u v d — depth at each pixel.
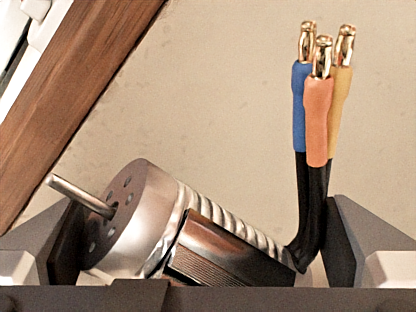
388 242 0.115
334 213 0.133
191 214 0.127
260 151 0.221
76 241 0.141
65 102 0.203
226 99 0.206
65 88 0.199
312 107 0.115
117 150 0.217
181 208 0.128
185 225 0.126
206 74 0.199
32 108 0.205
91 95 0.202
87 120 0.208
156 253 0.126
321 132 0.119
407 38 0.195
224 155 0.221
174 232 0.126
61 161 0.219
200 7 0.184
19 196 0.228
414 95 0.209
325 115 0.117
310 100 0.114
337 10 0.187
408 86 0.207
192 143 0.217
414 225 0.250
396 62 0.200
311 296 0.088
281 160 0.224
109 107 0.205
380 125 0.216
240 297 0.089
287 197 0.236
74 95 0.201
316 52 0.110
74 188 0.130
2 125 0.237
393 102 0.210
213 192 0.232
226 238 0.131
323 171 0.126
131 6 0.182
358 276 0.115
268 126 0.214
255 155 0.222
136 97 0.203
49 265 0.123
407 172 0.232
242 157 0.222
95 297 0.091
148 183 0.125
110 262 0.126
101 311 0.078
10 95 0.420
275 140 0.218
